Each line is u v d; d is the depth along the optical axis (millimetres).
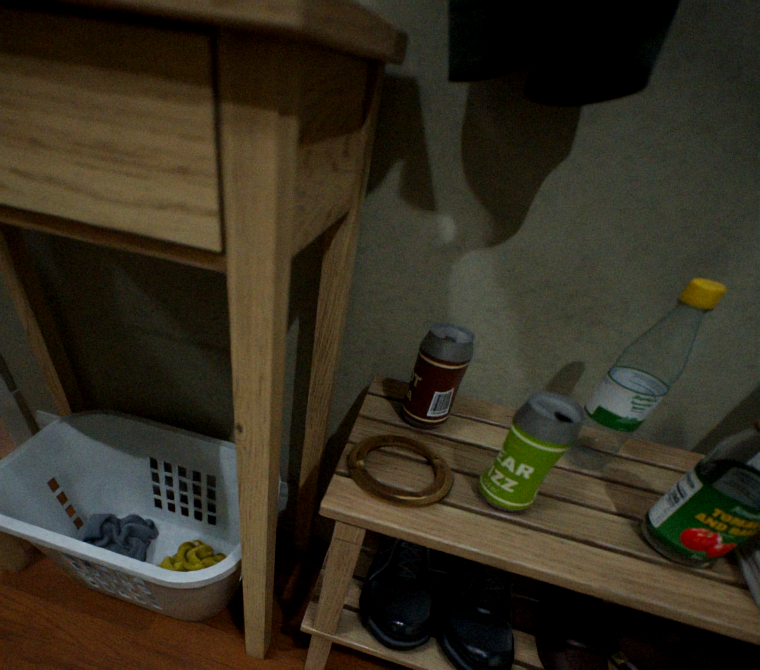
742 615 402
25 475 751
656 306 509
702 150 414
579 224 478
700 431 592
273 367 348
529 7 352
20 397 975
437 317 591
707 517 396
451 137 460
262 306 309
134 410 901
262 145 243
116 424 848
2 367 915
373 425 557
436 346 483
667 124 409
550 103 393
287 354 701
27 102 261
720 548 408
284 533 997
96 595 837
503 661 591
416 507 457
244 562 563
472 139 456
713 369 537
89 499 905
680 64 382
